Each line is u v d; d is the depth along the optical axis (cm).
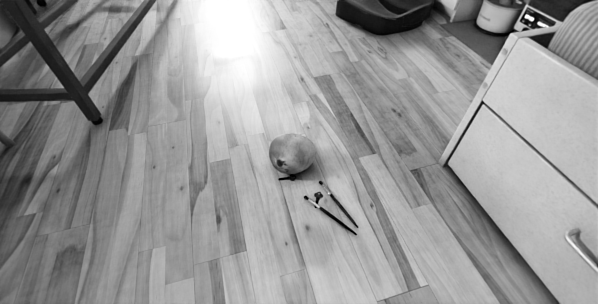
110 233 75.3
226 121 102.9
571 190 54.2
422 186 84.3
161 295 65.4
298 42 138.9
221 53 132.8
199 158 91.8
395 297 64.8
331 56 130.6
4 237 74.7
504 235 74.3
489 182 72.3
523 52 57.4
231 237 74.4
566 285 58.9
